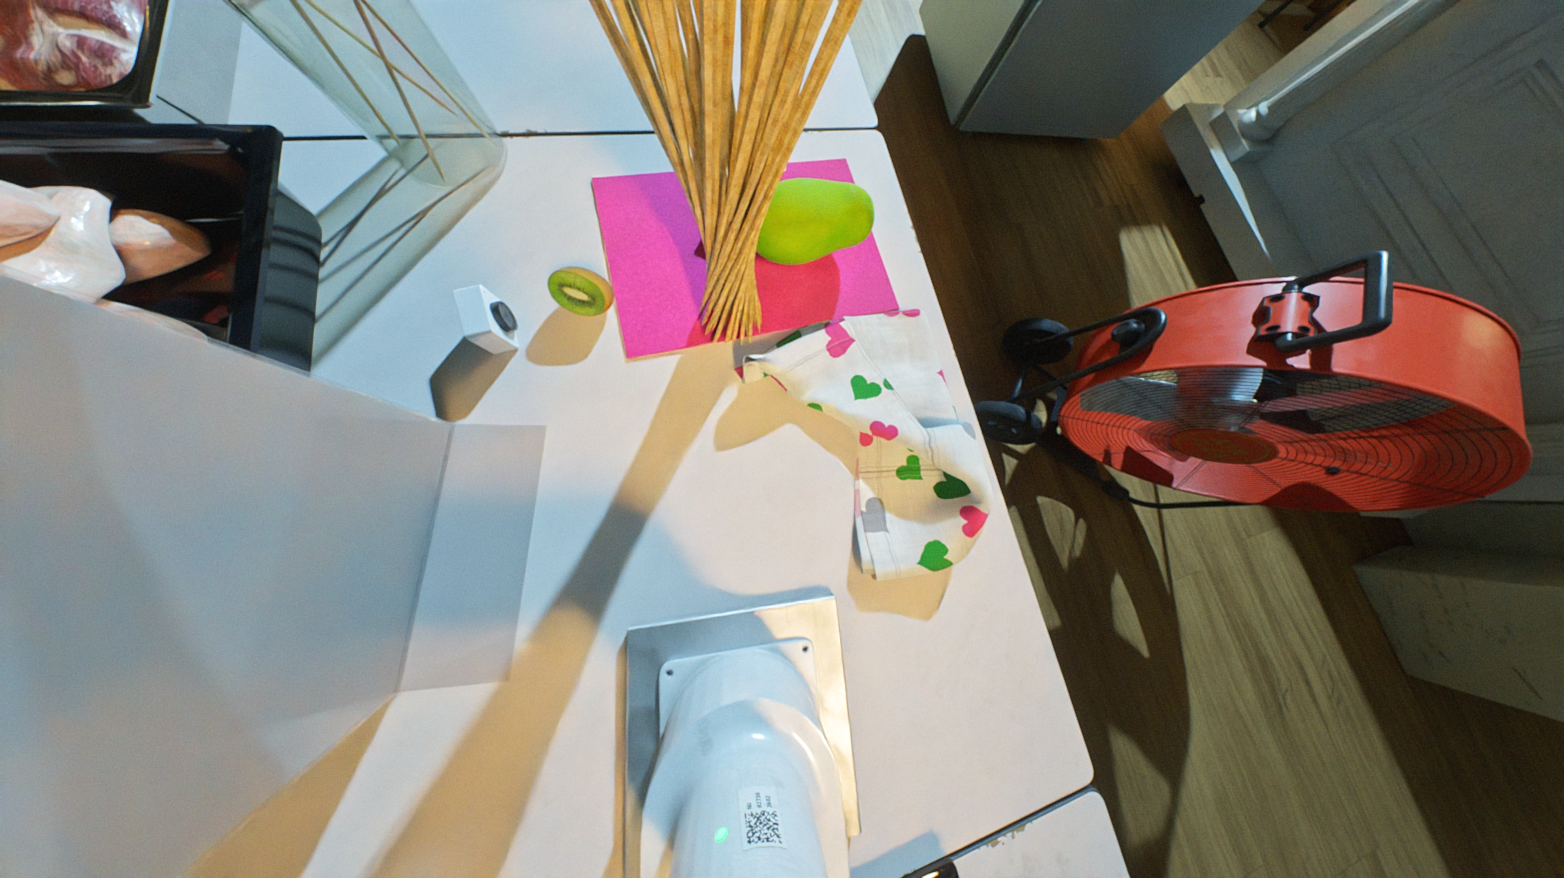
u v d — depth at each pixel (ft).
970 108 4.563
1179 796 3.468
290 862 0.786
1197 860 3.360
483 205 1.201
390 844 0.818
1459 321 1.928
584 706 0.934
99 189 0.953
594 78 1.391
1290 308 2.104
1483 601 3.661
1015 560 1.218
